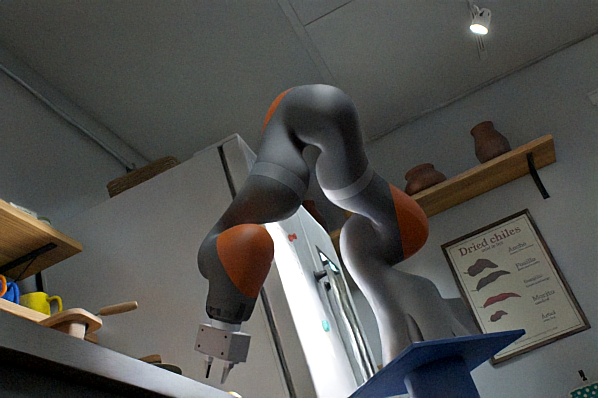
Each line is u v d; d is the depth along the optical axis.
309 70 3.488
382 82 3.739
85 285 2.263
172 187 2.286
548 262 3.589
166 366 1.331
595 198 3.628
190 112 3.490
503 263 3.661
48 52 2.935
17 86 2.798
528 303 3.551
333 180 1.806
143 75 3.191
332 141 1.711
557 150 3.780
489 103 4.007
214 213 2.196
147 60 3.123
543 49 3.921
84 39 2.930
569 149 3.761
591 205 3.622
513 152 3.578
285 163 1.641
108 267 2.258
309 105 1.688
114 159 3.338
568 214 3.643
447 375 1.736
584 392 3.296
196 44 3.127
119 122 3.404
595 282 3.486
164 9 2.918
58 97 3.081
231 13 3.038
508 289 3.607
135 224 2.283
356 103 3.825
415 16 3.393
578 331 3.420
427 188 3.708
